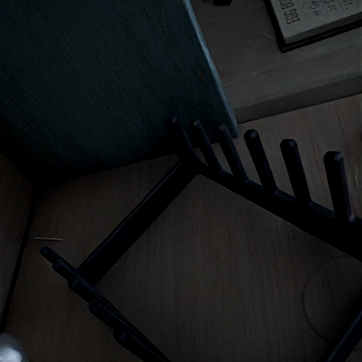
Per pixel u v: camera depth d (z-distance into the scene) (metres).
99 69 0.365
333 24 0.456
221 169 0.373
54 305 0.387
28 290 0.407
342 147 0.377
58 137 0.427
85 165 0.458
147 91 0.382
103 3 0.320
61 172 0.467
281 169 0.386
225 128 0.307
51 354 0.359
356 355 0.281
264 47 0.490
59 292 0.393
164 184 0.392
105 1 0.319
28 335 0.378
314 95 0.442
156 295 0.357
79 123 0.412
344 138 0.382
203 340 0.322
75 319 0.371
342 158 0.236
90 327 0.361
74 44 0.347
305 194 0.291
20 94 0.386
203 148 0.351
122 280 0.377
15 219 0.442
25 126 0.416
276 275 0.331
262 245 0.350
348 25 0.457
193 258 0.365
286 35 0.465
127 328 0.272
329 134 0.390
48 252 0.325
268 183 0.316
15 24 0.334
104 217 0.426
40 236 0.442
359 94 0.405
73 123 0.412
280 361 0.295
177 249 0.376
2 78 0.373
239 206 0.379
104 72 0.367
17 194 0.453
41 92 0.384
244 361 0.303
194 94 0.384
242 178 0.345
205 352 0.316
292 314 0.310
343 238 0.304
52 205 0.462
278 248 0.343
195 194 0.404
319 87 0.435
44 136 0.426
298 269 0.328
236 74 0.480
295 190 0.294
